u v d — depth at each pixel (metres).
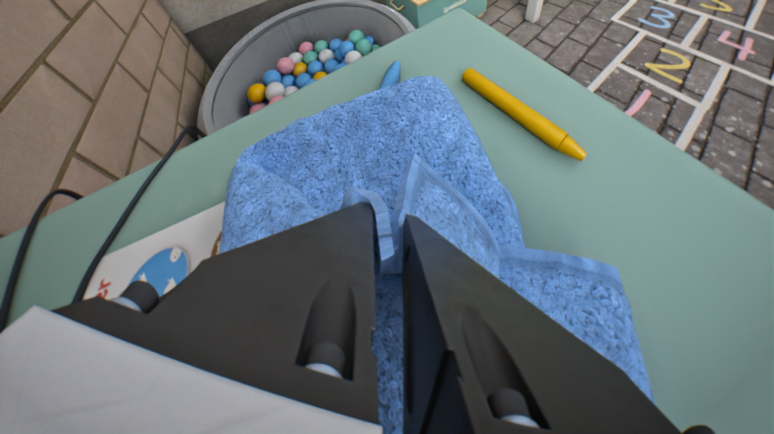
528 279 0.108
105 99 0.524
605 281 0.102
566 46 1.099
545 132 0.168
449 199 0.114
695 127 0.758
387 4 1.392
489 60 0.238
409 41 0.276
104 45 0.586
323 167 0.157
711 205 0.131
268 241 0.054
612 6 1.240
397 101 0.168
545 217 0.142
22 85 0.382
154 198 0.187
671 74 0.910
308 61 1.117
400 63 0.254
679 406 0.087
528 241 0.135
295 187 0.147
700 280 0.111
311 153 0.162
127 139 0.534
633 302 0.111
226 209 0.138
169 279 0.144
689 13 1.118
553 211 0.143
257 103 0.959
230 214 0.134
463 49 0.254
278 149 0.167
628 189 0.144
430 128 0.156
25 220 0.312
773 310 0.099
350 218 0.073
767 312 0.099
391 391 0.067
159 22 0.886
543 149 0.170
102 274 0.152
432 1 1.123
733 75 0.860
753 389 0.085
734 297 0.104
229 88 0.944
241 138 0.216
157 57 0.781
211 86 0.847
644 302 0.110
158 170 0.203
